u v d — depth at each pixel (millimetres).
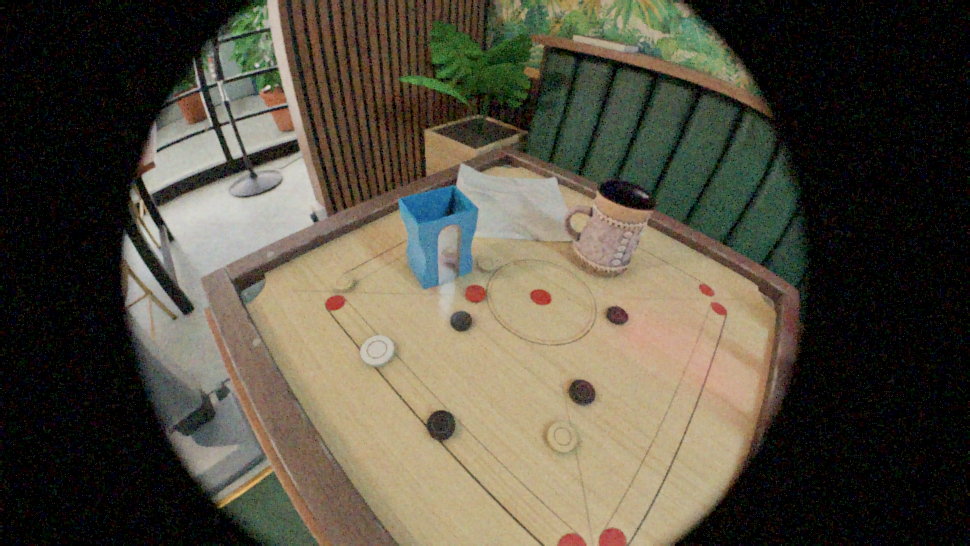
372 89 1154
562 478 277
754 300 460
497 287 456
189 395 769
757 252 895
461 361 365
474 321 409
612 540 235
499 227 565
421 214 434
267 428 276
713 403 332
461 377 351
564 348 385
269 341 369
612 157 1132
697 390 345
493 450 295
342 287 431
